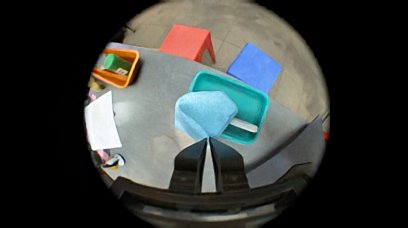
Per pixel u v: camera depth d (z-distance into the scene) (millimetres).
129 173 264
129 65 211
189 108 204
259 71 464
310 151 195
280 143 227
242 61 468
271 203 51
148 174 257
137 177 262
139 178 262
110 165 202
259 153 233
